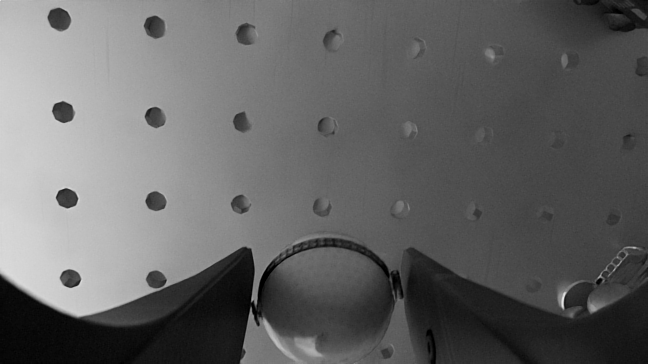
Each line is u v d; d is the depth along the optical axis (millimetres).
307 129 310
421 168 325
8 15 275
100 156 298
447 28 308
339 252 133
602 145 338
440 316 105
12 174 294
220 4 288
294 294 128
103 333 59
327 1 295
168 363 79
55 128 291
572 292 360
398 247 335
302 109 307
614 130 337
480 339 81
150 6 283
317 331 126
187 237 315
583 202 345
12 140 290
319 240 137
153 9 284
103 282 314
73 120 291
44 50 281
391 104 313
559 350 57
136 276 316
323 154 315
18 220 300
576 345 53
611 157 341
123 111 294
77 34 282
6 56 280
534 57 319
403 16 303
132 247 312
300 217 322
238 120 315
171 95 295
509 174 334
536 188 339
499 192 336
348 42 302
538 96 325
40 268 308
